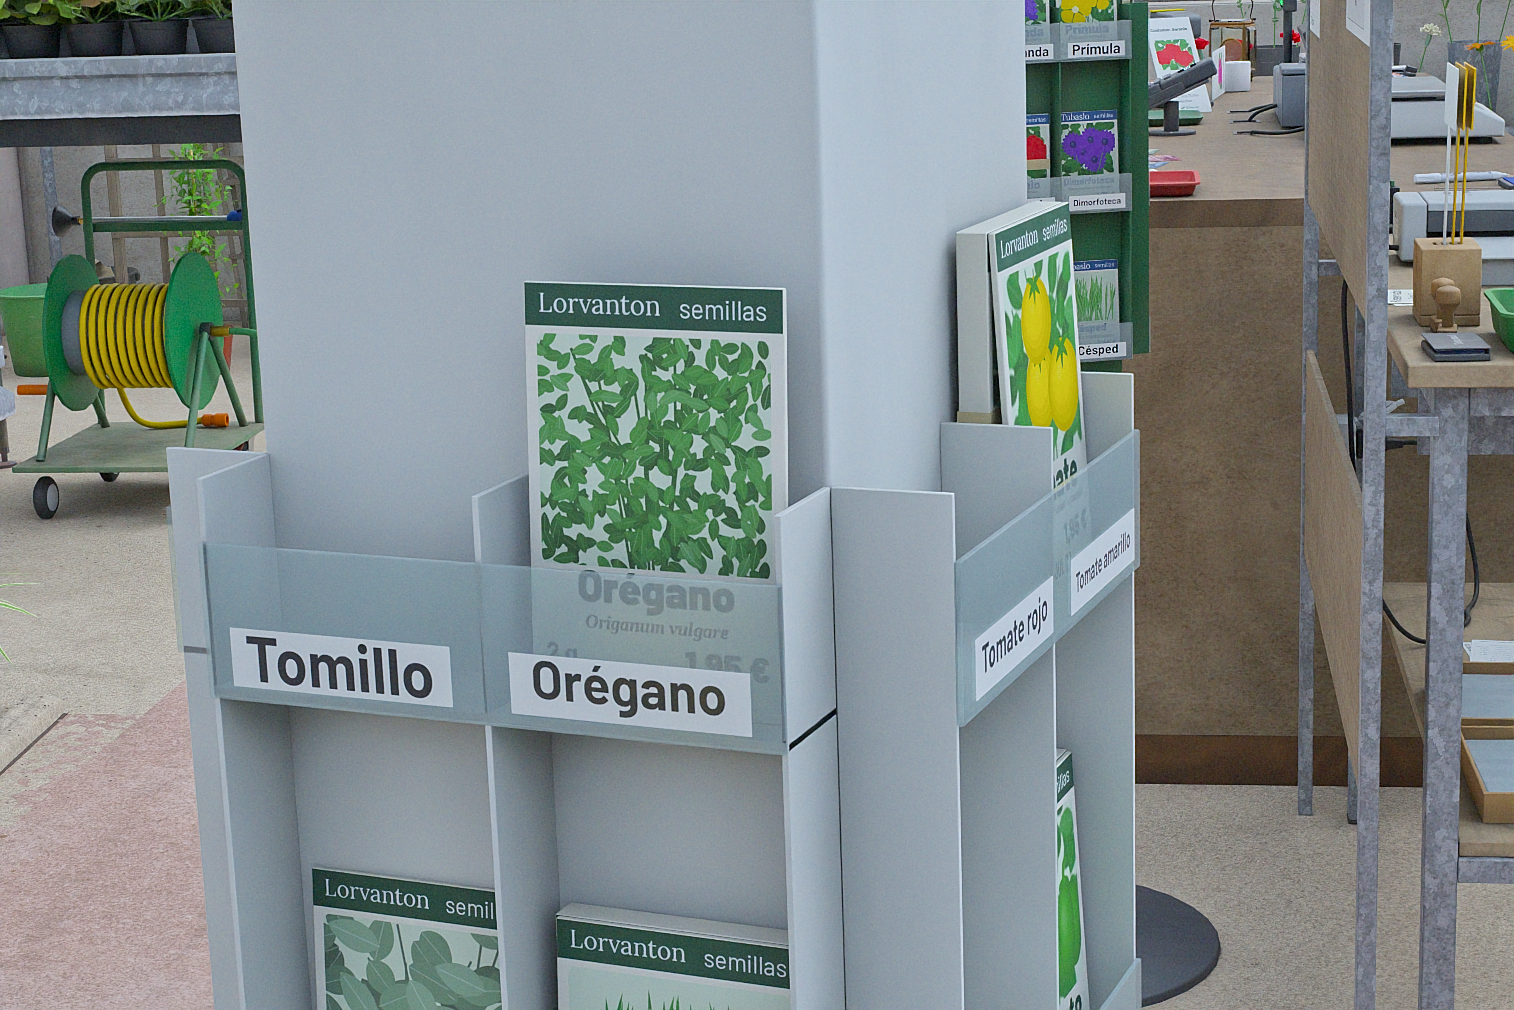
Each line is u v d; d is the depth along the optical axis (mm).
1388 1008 3302
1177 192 3969
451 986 786
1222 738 4107
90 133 5721
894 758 718
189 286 6204
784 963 728
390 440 758
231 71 5628
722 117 697
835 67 695
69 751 4484
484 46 719
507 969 742
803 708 699
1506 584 3841
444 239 737
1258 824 3949
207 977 3528
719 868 747
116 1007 3438
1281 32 8321
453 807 777
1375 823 2816
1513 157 4337
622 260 717
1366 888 2833
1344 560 3081
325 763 792
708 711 695
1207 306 3962
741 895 746
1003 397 786
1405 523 3994
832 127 695
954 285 791
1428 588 2800
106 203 8971
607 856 760
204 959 3589
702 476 702
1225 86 5778
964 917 818
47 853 4008
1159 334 3981
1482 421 3095
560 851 766
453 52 723
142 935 3679
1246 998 3345
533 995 758
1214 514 4030
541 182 722
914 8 747
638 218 713
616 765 753
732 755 737
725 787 740
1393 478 3981
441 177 733
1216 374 3982
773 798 735
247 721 773
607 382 708
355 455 764
